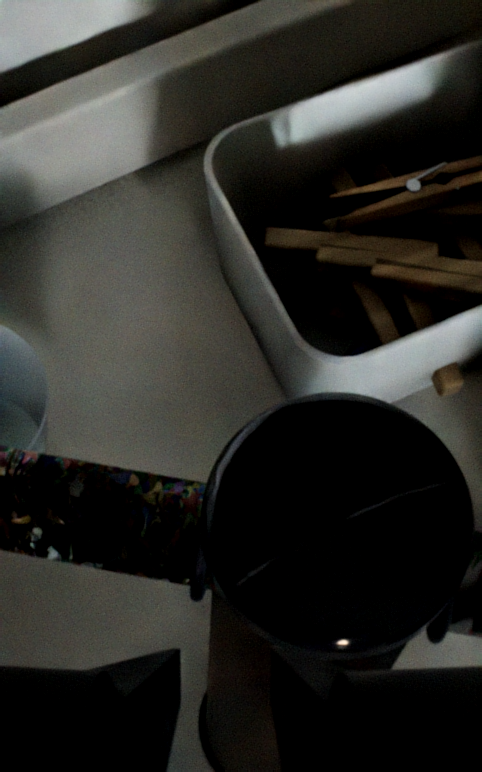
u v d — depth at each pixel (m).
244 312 0.548
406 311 0.538
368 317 0.533
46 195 0.570
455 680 0.161
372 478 0.269
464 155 0.591
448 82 0.545
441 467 0.273
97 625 0.503
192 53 0.544
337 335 0.554
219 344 0.555
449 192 0.536
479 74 0.549
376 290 0.538
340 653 0.261
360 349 0.539
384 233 0.549
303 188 0.563
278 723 0.221
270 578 0.262
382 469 0.270
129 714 0.183
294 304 0.547
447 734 0.156
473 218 0.545
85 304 0.561
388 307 0.561
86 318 0.558
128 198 0.584
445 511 0.268
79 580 0.510
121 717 0.177
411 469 0.271
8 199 0.558
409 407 0.545
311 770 0.204
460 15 0.613
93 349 0.552
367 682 0.160
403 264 0.530
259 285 0.490
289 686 0.209
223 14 0.586
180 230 0.578
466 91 0.555
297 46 0.569
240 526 0.266
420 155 0.581
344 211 0.560
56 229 0.577
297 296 0.548
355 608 0.259
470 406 0.545
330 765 0.171
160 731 0.212
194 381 0.547
